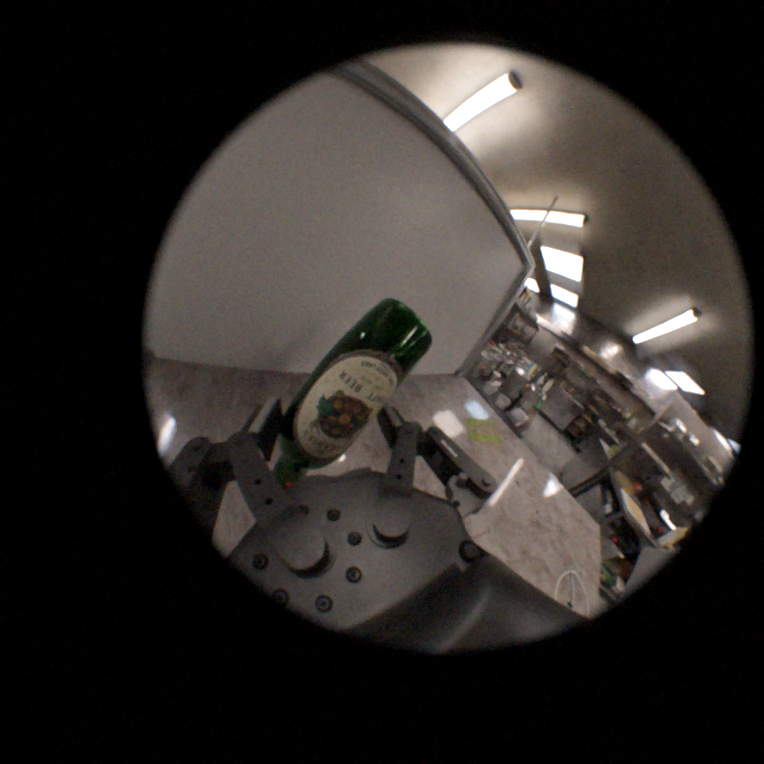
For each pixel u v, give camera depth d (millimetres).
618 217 431
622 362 1697
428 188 262
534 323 1794
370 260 319
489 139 436
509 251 564
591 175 324
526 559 143
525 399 1114
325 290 292
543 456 1789
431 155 197
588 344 2227
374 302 399
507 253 566
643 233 355
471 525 228
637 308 944
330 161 114
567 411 2694
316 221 185
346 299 342
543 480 443
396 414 103
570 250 1160
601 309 1667
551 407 2986
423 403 583
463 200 327
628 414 1872
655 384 1156
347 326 388
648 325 931
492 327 827
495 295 705
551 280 2160
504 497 333
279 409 55
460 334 738
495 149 507
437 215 328
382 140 128
